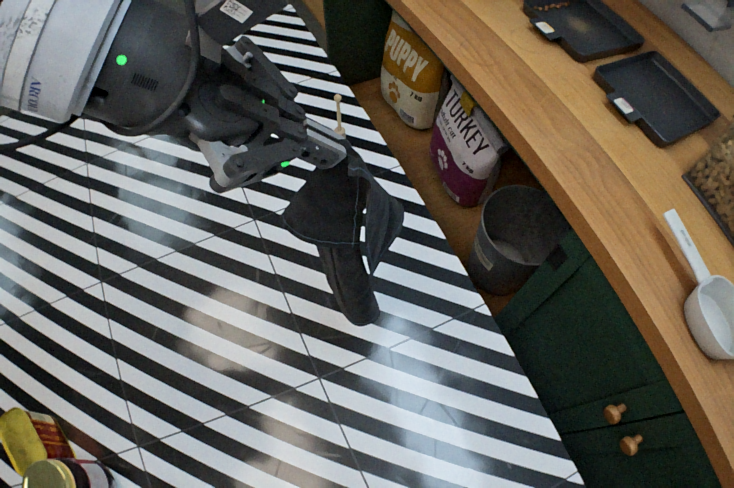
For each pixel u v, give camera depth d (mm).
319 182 343
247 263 679
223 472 535
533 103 698
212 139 233
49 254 698
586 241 607
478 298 640
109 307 649
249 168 236
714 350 461
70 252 699
